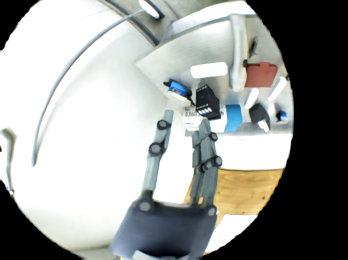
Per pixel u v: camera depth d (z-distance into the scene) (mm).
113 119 422
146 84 593
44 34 129
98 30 338
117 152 424
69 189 224
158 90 686
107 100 403
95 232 194
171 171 420
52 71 217
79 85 310
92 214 249
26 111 143
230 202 113
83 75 319
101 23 341
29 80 142
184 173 365
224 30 59
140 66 230
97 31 335
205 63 145
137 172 503
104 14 339
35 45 116
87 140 328
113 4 334
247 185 98
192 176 327
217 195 181
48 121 217
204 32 86
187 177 342
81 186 268
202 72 160
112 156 402
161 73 231
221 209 121
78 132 304
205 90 195
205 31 84
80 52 223
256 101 118
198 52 131
